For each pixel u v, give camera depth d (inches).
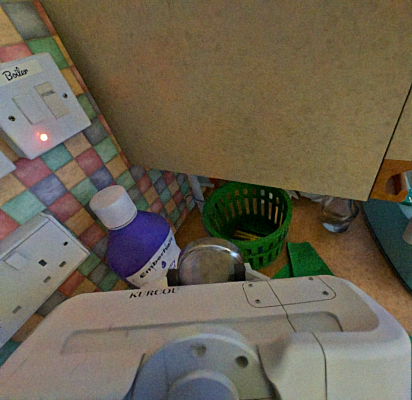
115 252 11.53
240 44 6.81
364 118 6.60
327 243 17.05
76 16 8.91
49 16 9.56
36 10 9.31
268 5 5.86
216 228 18.08
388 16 5.00
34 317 11.19
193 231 20.93
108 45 9.14
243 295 5.24
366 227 17.39
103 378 3.37
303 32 5.90
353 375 3.15
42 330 4.53
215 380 3.38
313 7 5.48
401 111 6.20
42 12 9.50
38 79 8.78
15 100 8.02
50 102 9.25
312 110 7.13
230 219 19.84
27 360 3.79
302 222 19.05
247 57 6.97
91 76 10.87
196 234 20.56
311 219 19.09
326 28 5.63
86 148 12.18
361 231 17.22
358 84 6.11
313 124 7.42
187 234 20.80
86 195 12.62
